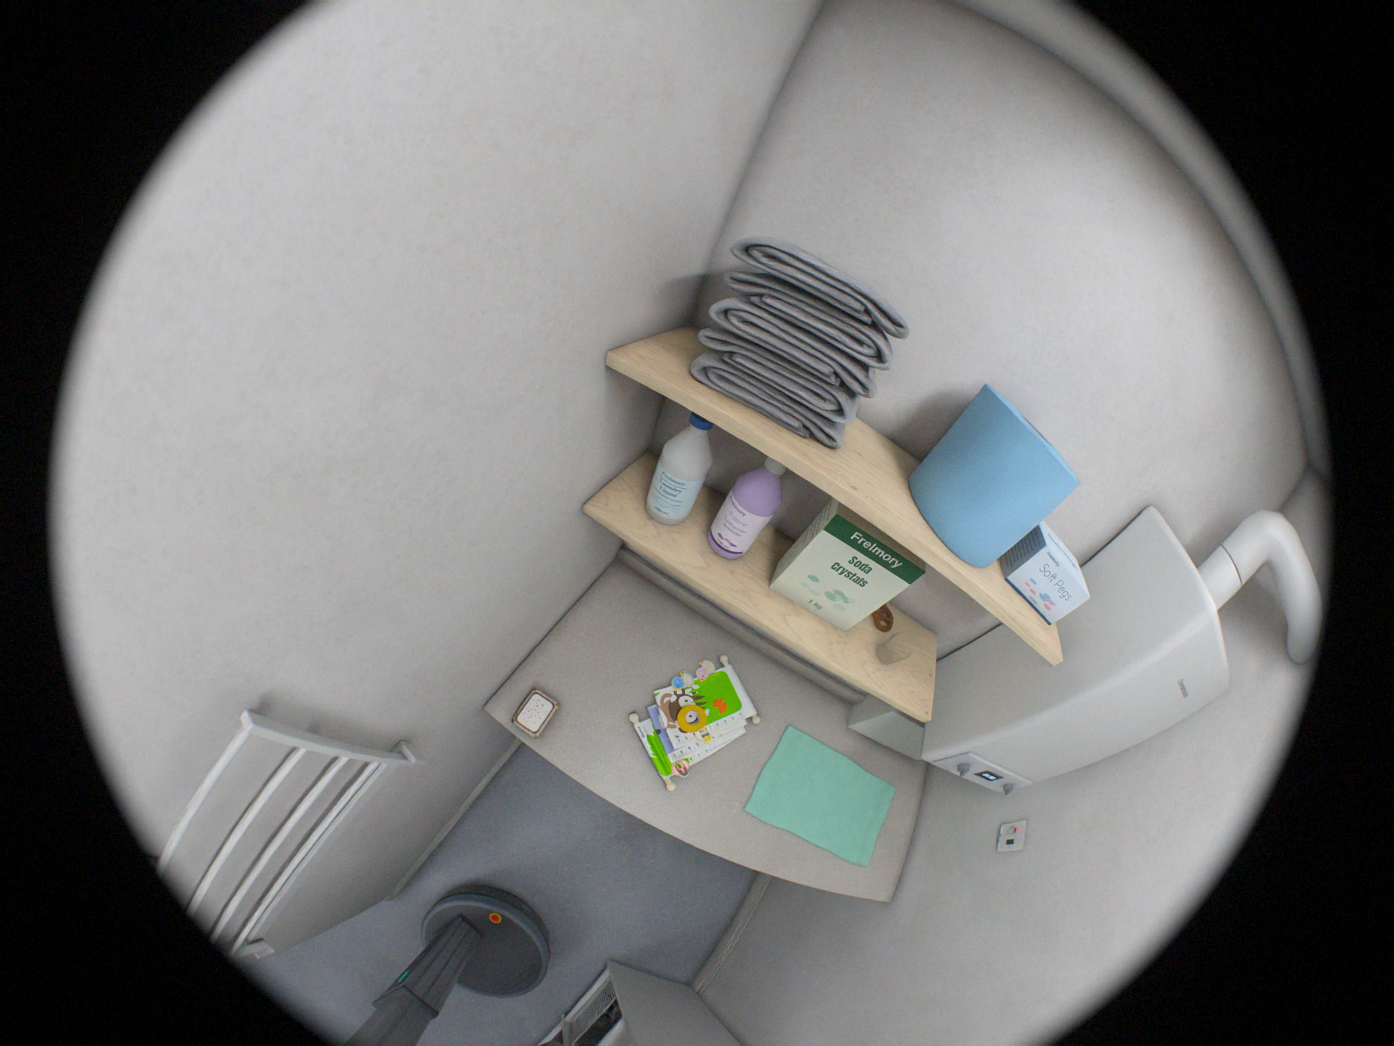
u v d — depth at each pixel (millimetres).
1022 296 309
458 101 85
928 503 413
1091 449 349
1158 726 195
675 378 442
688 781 766
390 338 177
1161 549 242
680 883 1086
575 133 171
